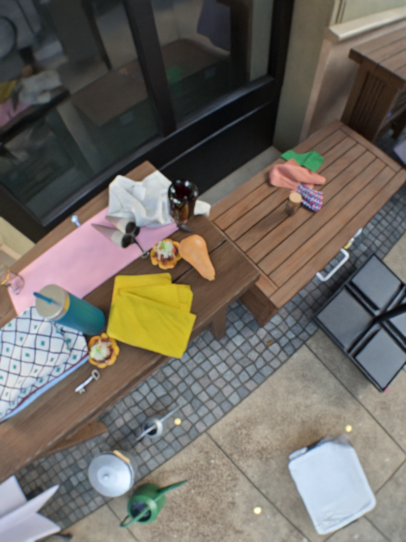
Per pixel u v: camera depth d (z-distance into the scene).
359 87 1.306
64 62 1.867
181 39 2.324
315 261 1.109
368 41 1.129
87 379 0.660
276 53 1.290
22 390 0.609
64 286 0.749
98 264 0.765
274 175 1.242
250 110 1.549
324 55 1.167
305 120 1.606
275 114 1.743
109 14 1.768
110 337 0.686
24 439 0.607
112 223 0.759
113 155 1.797
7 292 0.760
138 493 1.177
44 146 1.911
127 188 0.842
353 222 1.160
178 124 1.326
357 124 1.527
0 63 1.525
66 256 0.782
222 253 0.755
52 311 0.511
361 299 1.446
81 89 2.148
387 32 1.283
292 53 1.303
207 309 0.705
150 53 0.891
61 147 1.883
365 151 1.310
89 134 1.902
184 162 1.526
